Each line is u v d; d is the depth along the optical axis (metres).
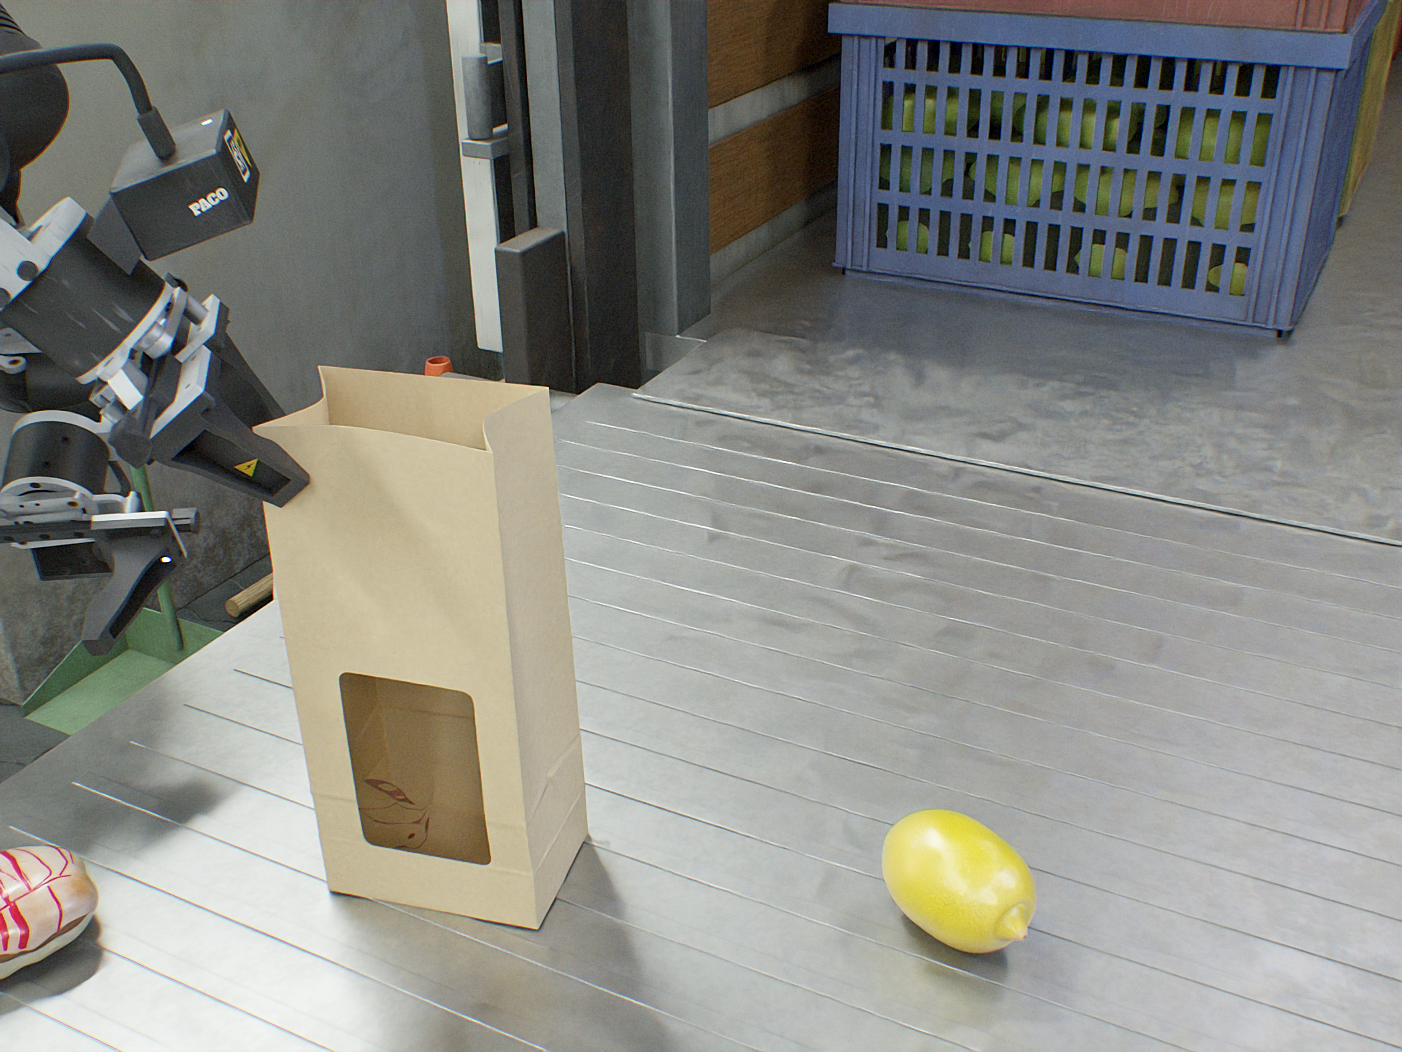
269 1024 0.703
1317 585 1.054
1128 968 0.727
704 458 1.257
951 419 1.310
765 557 1.102
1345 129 1.618
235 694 0.951
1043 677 0.953
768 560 1.098
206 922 0.765
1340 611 1.022
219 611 2.598
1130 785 0.853
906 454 1.258
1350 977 0.720
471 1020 0.703
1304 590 1.045
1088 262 1.546
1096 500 1.177
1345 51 1.341
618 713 0.926
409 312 3.015
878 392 1.368
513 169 1.408
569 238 1.412
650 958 0.738
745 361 1.442
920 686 0.946
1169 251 1.522
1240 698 0.931
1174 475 1.204
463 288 3.165
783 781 0.861
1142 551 1.102
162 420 0.596
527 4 1.332
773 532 1.137
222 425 0.612
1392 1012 0.700
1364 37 1.441
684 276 1.510
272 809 0.847
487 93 1.367
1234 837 0.813
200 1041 0.694
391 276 2.939
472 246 1.591
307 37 2.597
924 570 1.079
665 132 1.429
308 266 2.718
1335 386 1.379
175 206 0.575
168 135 0.584
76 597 2.388
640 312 1.531
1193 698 0.932
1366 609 1.021
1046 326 1.532
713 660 0.978
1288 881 0.779
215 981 0.727
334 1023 0.703
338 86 2.692
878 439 1.275
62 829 0.832
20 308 0.588
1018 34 1.469
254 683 0.962
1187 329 1.519
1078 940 0.743
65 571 0.935
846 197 1.643
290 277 2.681
